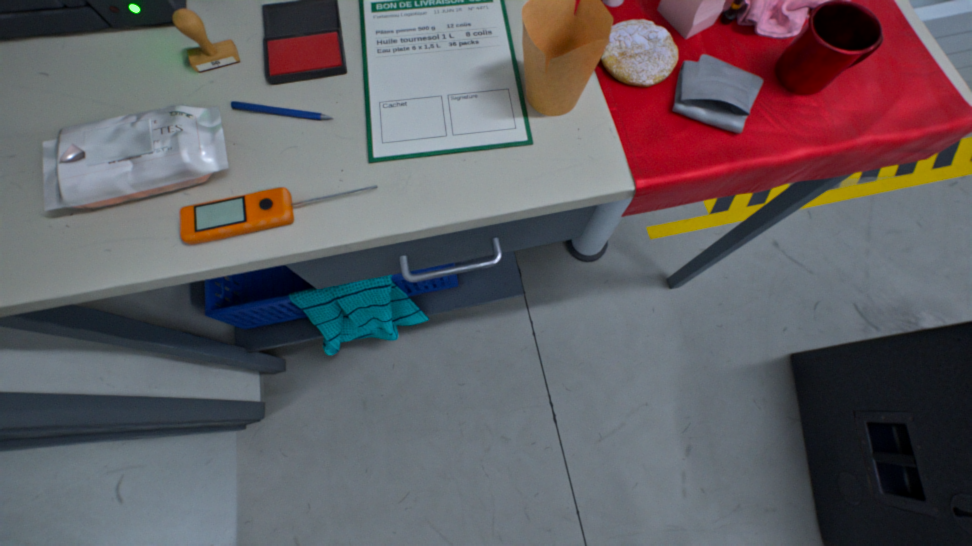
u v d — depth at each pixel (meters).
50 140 0.544
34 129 0.575
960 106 0.621
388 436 1.317
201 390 1.073
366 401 1.348
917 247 1.565
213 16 0.646
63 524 1.228
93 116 0.584
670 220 1.578
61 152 0.510
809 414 1.321
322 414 1.333
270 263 0.541
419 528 1.239
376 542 1.226
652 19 0.665
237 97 0.601
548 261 1.515
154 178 0.515
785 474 1.310
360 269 0.645
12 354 0.671
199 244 0.530
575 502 1.270
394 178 0.566
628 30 0.627
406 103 0.600
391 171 0.569
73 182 0.502
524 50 0.526
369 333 1.254
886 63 0.644
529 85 0.570
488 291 1.225
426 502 1.261
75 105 0.589
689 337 1.439
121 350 0.861
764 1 0.630
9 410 0.640
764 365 1.415
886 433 1.129
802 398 1.354
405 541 1.228
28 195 0.545
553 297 1.473
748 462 1.318
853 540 1.151
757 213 0.998
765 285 1.505
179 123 0.529
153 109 0.591
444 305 1.209
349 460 1.292
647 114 0.608
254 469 1.279
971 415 0.904
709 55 0.644
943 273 1.535
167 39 0.630
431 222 0.547
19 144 0.567
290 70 0.601
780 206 0.926
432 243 0.613
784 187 1.633
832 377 1.245
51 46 0.618
